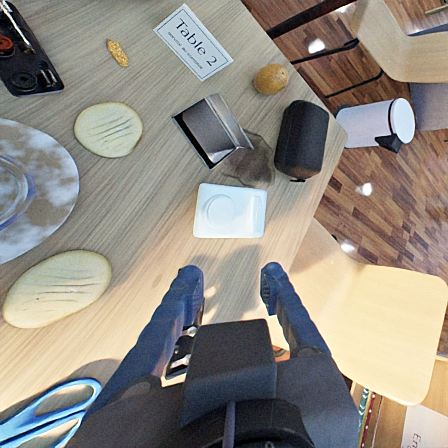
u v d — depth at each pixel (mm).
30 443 264
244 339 112
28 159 264
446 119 2003
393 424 1485
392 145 1573
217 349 104
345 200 1829
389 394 763
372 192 2082
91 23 321
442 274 2991
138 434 91
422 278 1001
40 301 261
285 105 573
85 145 301
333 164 672
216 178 439
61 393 277
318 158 527
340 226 1762
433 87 1996
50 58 291
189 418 87
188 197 399
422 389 756
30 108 276
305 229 579
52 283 267
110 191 321
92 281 289
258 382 96
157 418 96
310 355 134
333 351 886
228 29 481
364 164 2039
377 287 1018
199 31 380
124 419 96
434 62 1573
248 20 517
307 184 599
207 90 442
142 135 358
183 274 212
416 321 897
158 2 387
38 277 262
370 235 2004
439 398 1461
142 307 332
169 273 363
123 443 89
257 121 515
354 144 1798
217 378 92
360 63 2135
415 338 859
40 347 268
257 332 118
